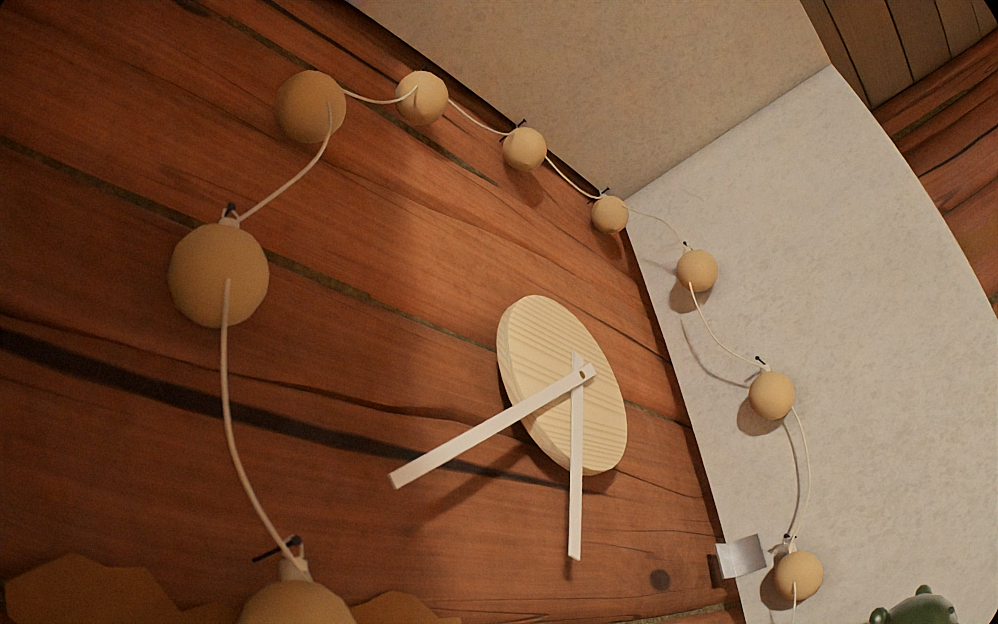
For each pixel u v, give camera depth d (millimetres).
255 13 376
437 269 394
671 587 421
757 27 503
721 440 517
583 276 563
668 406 580
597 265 600
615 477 432
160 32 292
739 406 516
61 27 237
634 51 517
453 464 315
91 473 174
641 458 477
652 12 483
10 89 199
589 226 647
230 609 188
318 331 289
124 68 260
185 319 235
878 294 455
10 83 199
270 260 305
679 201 633
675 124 598
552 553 337
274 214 307
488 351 395
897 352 429
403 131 451
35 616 130
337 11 462
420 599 255
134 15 280
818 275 500
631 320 599
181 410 213
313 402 265
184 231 258
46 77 217
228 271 207
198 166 277
